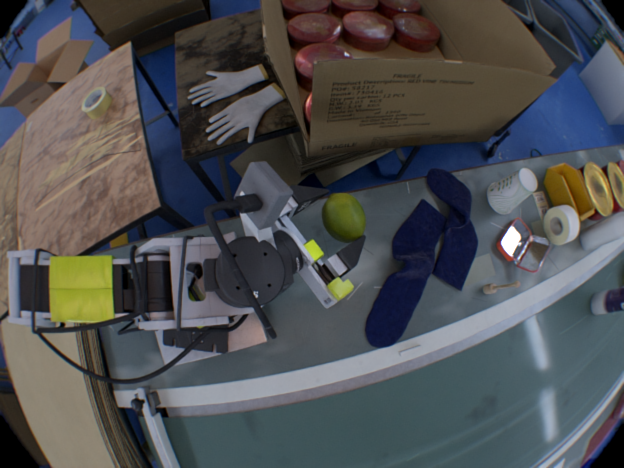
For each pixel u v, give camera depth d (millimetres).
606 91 1532
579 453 364
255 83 780
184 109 754
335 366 486
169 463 386
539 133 1558
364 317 511
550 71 431
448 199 559
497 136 1372
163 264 253
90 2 967
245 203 187
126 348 478
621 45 1156
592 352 478
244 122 727
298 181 1234
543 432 427
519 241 555
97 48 1755
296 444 445
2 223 643
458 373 485
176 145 1451
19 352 397
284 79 488
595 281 534
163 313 240
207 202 1363
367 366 486
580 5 1760
